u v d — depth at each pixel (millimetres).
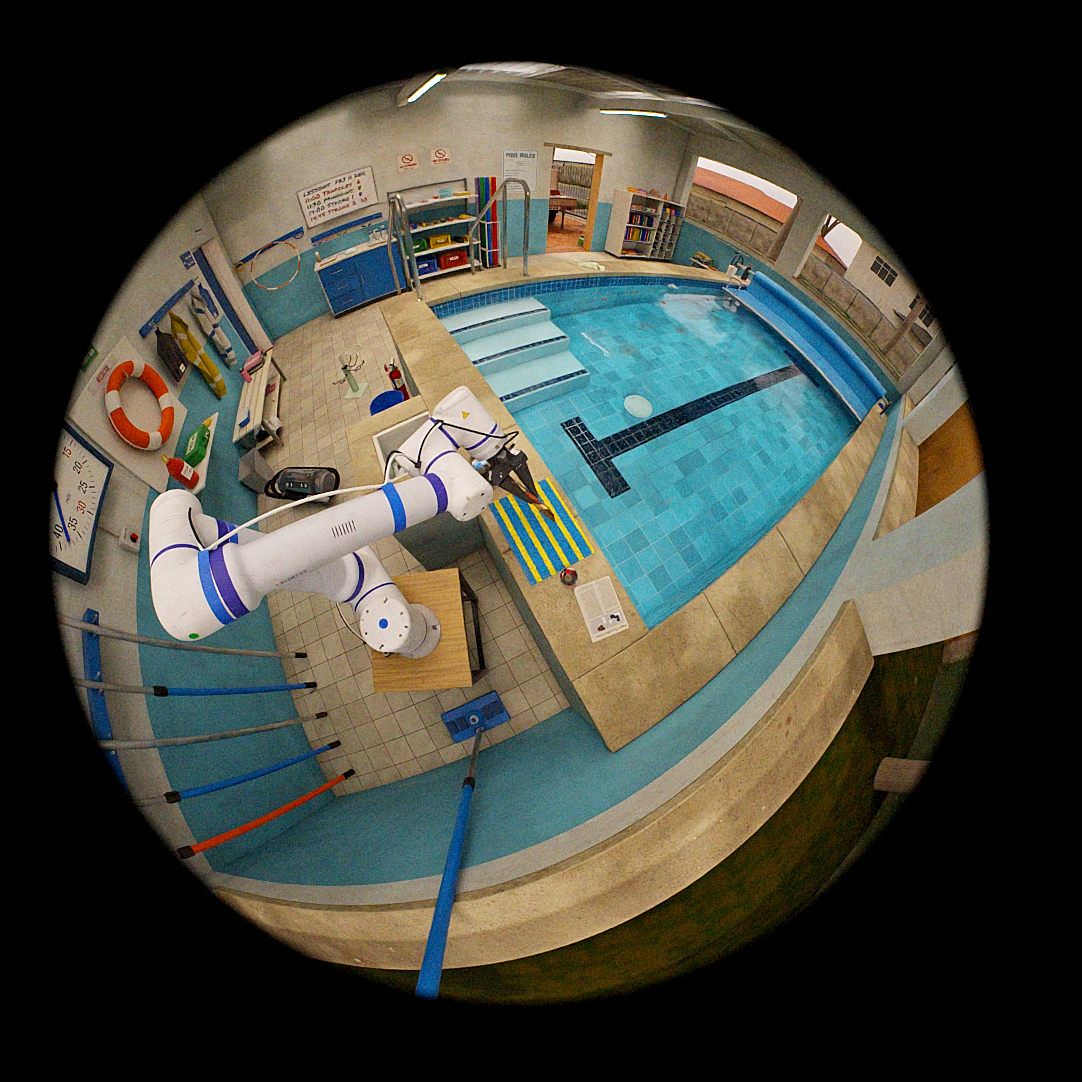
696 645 845
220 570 284
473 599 1597
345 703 1468
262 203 1159
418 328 1443
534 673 1587
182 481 990
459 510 588
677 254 4022
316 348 2771
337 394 2401
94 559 352
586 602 900
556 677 1474
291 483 1745
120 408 469
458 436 646
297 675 1503
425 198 2298
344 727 1410
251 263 1790
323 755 1320
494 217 2740
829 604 601
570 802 572
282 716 1255
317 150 917
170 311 720
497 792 801
